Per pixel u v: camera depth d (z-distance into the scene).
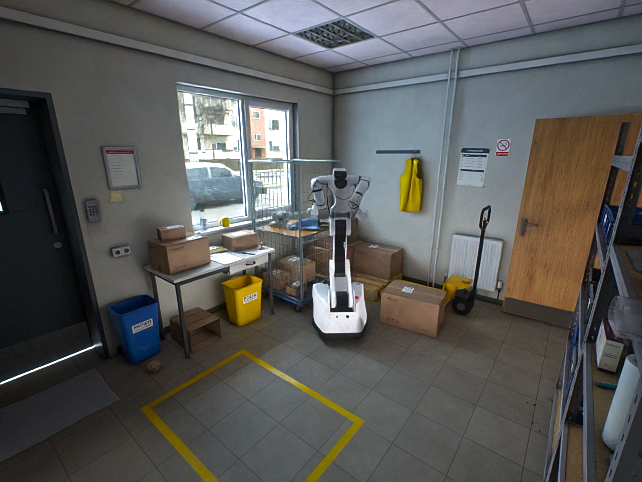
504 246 3.558
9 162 2.287
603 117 2.709
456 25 2.786
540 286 3.276
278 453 1.891
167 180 2.896
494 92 3.296
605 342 1.047
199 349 2.887
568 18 2.636
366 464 1.823
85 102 2.330
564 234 3.056
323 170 4.635
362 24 2.764
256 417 2.148
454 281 3.492
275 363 2.700
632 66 2.650
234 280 3.373
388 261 4.033
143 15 2.520
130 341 2.605
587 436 0.823
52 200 2.513
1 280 2.364
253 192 3.575
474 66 3.356
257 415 2.165
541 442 1.961
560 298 3.195
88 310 2.740
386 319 3.314
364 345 2.952
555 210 3.055
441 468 1.800
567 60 2.863
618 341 1.032
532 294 3.336
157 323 2.766
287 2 2.359
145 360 2.740
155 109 2.711
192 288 3.292
